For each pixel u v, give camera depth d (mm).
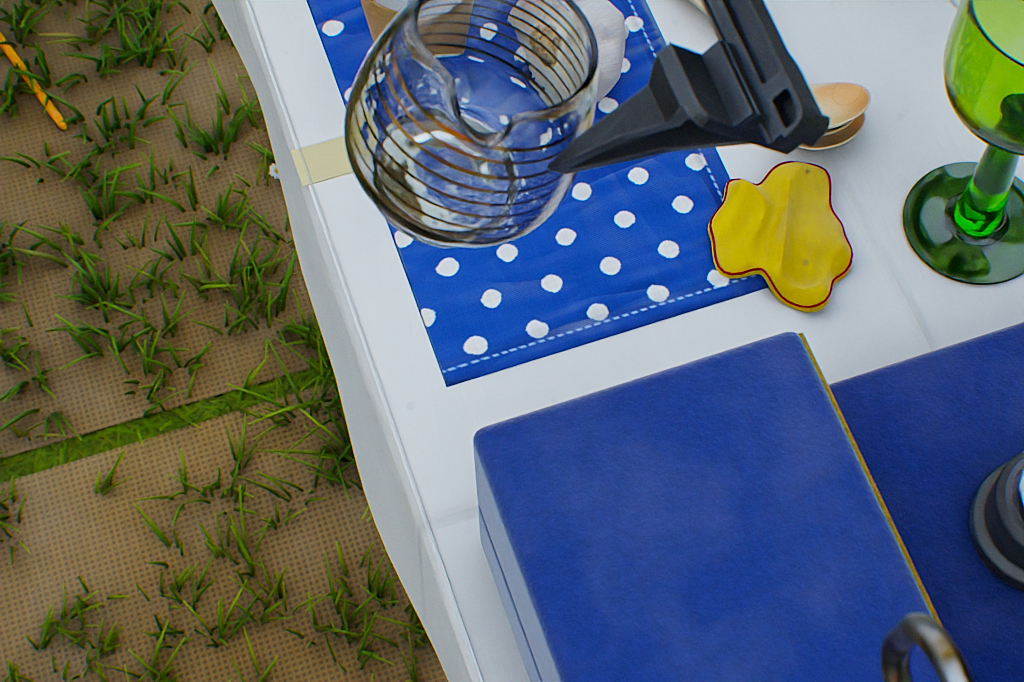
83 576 1637
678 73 572
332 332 987
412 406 894
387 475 935
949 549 804
